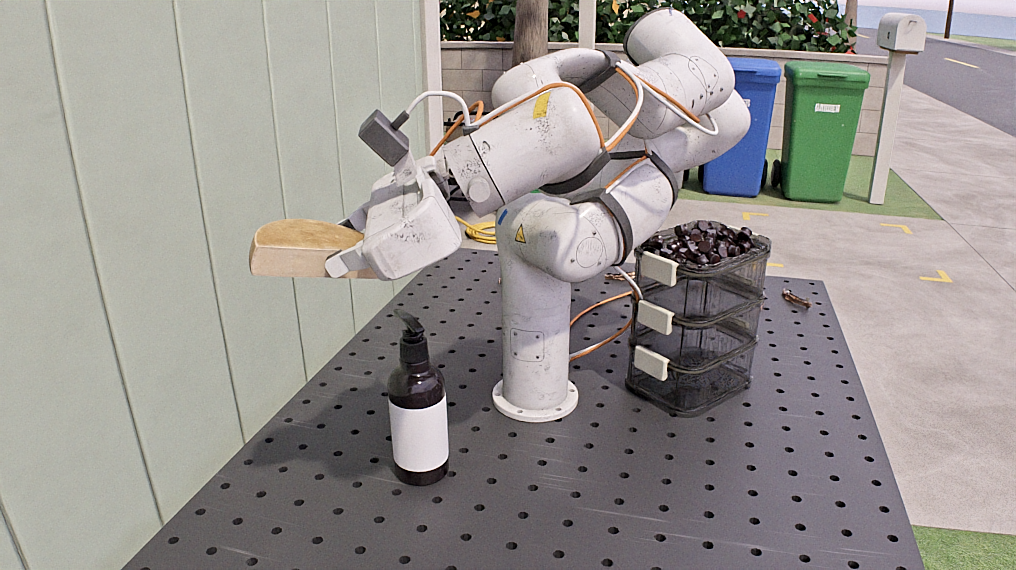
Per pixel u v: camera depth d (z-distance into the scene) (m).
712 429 0.952
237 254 0.964
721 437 0.934
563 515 0.798
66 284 0.679
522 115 0.618
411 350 0.795
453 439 0.938
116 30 0.707
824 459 0.882
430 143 1.619
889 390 2.352
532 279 0.926
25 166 0.617
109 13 0.694
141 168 0.768
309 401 1.031
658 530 0.771
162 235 0.814
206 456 0.930
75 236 0.685
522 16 5.683
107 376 0.744
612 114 0.804
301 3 1.054
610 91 0.774
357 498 0.826
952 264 3.468
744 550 0.738
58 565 0.685
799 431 0.942
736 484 0.842
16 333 0.624
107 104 0.708
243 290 0.985
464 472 0.873
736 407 1.001
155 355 0.819
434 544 0.756
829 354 1.143
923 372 2.459
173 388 0.855
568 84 0.632
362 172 1.321
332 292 1.249
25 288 0.630
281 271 0.609
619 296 1.362
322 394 1.044
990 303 3.011
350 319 1.329
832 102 4.199
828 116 4.242
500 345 1.187
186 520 0.783
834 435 0.930
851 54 5.726
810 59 5.715
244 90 0.941
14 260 0.615
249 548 0.745
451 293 1.391
